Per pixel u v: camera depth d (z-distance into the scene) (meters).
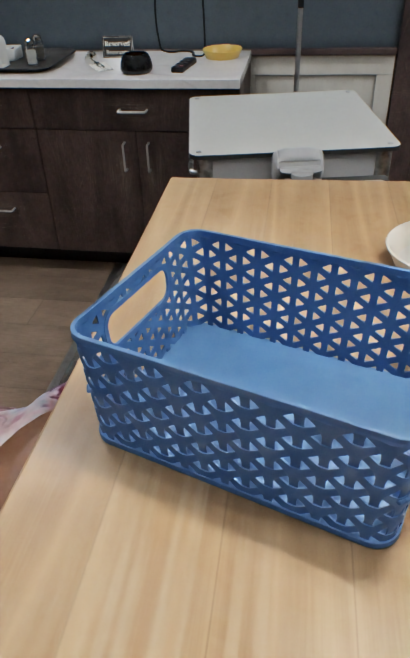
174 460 0.477
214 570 0.409
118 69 2.222
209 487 0.467
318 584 0.399
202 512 0.448
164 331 0.588
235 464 0.441
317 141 1.263
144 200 2.382
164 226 0.855
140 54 2.176
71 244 2.554
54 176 2.384
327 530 0.430
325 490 0.407
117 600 0.394
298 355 0.589
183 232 0.579
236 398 0.540
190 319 0.658
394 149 1.222
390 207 0.876
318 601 0.389
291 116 1.415
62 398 0.559
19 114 2.261
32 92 2.205
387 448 0.357
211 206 0.906
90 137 2.269
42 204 2.465
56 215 2.484
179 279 0.594
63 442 0.512
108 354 0.436
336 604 0.387
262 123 1.380
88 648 0.370
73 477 0.480
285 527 0.435
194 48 2.482
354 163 1.252
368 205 0.885
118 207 2.418
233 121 1.402
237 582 0.402
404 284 0.511
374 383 0.551
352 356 0.571
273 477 0.426
